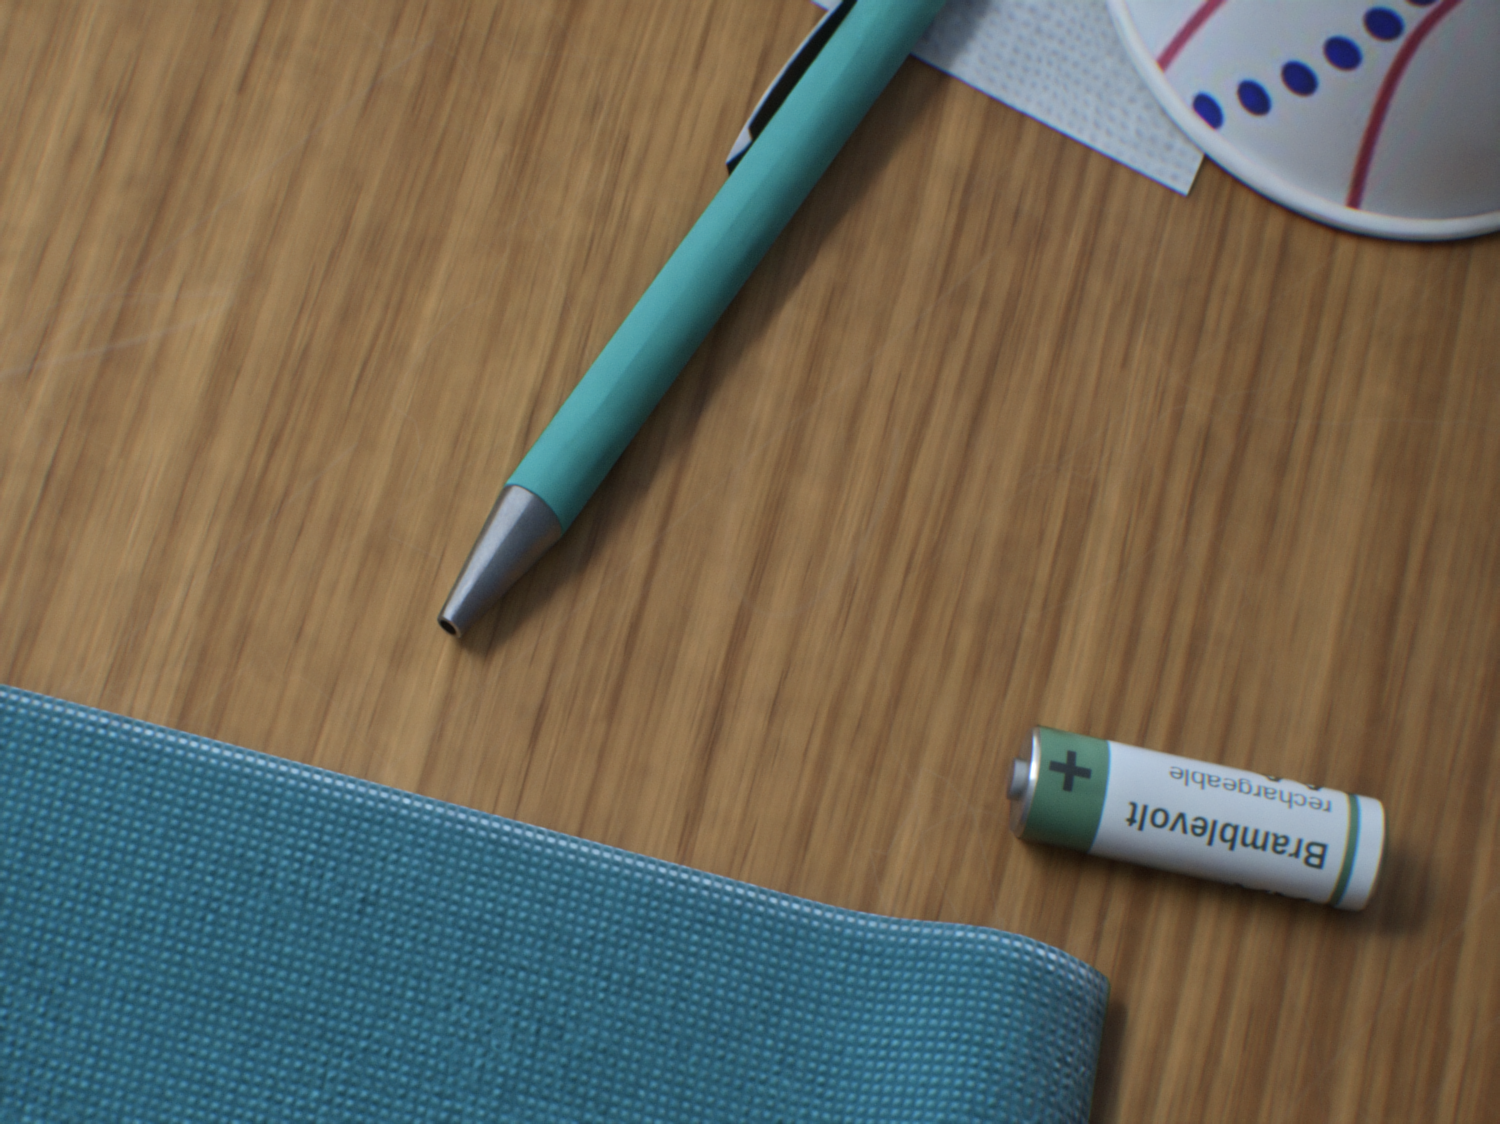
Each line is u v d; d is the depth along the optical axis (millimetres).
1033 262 606
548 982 548
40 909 542
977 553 587
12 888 543
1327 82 595
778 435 589
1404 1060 568
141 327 581
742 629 577
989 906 567
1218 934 571
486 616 572
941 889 567
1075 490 593
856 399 593
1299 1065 565
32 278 581
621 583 577
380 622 570
